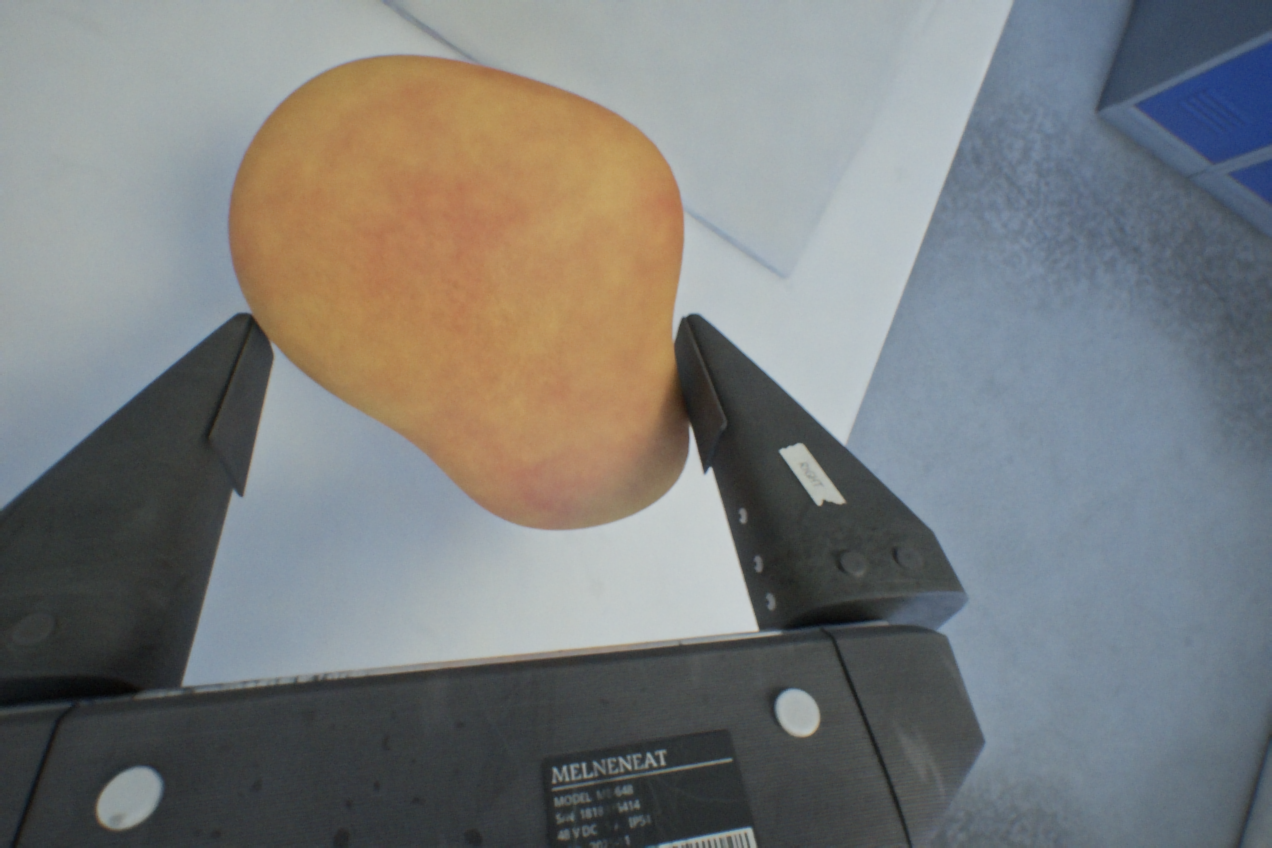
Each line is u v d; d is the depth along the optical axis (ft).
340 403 0.643
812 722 0.265
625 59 0.711
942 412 4.428
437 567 0.664
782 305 0.770
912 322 4.380
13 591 0.283
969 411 4.486
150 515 0.322
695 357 0.471
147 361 0.601
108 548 0.304
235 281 0.621
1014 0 4.654
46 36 0.586
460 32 0.666
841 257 0.792
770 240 0.752
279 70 0.635
